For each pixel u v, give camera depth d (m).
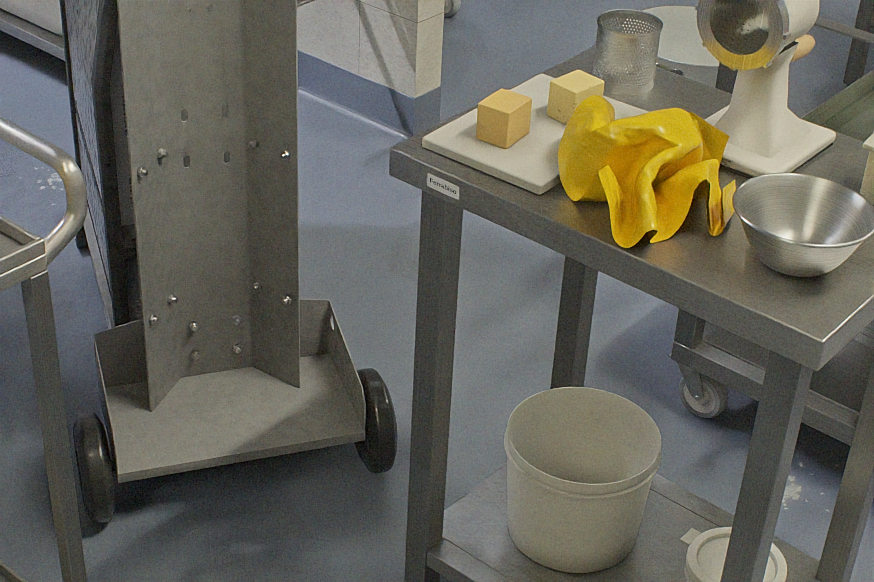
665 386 2.829
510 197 1.692
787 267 1.546
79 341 2.873
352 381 2.505
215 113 2.319
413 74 3.557
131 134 2.203
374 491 2.536
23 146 1.687
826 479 2.613
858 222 1.584
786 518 2.520
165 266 2.418
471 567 2.107
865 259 1.609
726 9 1.706
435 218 1.826
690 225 1.655
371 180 3.472
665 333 2.982
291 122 2.283
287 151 2.314
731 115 1.782
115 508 2.471
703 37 1.690
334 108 3.780
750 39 1.715
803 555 2.155
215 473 2.558
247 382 2.578
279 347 2.548
